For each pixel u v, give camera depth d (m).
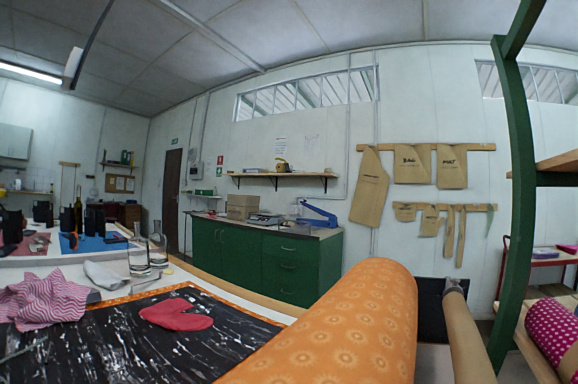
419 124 2.029
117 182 3.712
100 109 3.150
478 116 1.790
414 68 2.074
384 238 2.081
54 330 0.147
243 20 1.820
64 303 0.217
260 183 2.731
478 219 1.736
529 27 0.218
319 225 2.183
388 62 2.194
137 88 2.909
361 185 2.189
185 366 0.247
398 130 2.110
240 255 2.016
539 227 1.458
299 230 1.897
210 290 0.581
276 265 1.840
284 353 0.125
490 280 1.616
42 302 0.169
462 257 1.737
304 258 1.737
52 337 0.130
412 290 0.300
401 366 0.133
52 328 0.147
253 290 1.928
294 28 2.006
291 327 0.178
